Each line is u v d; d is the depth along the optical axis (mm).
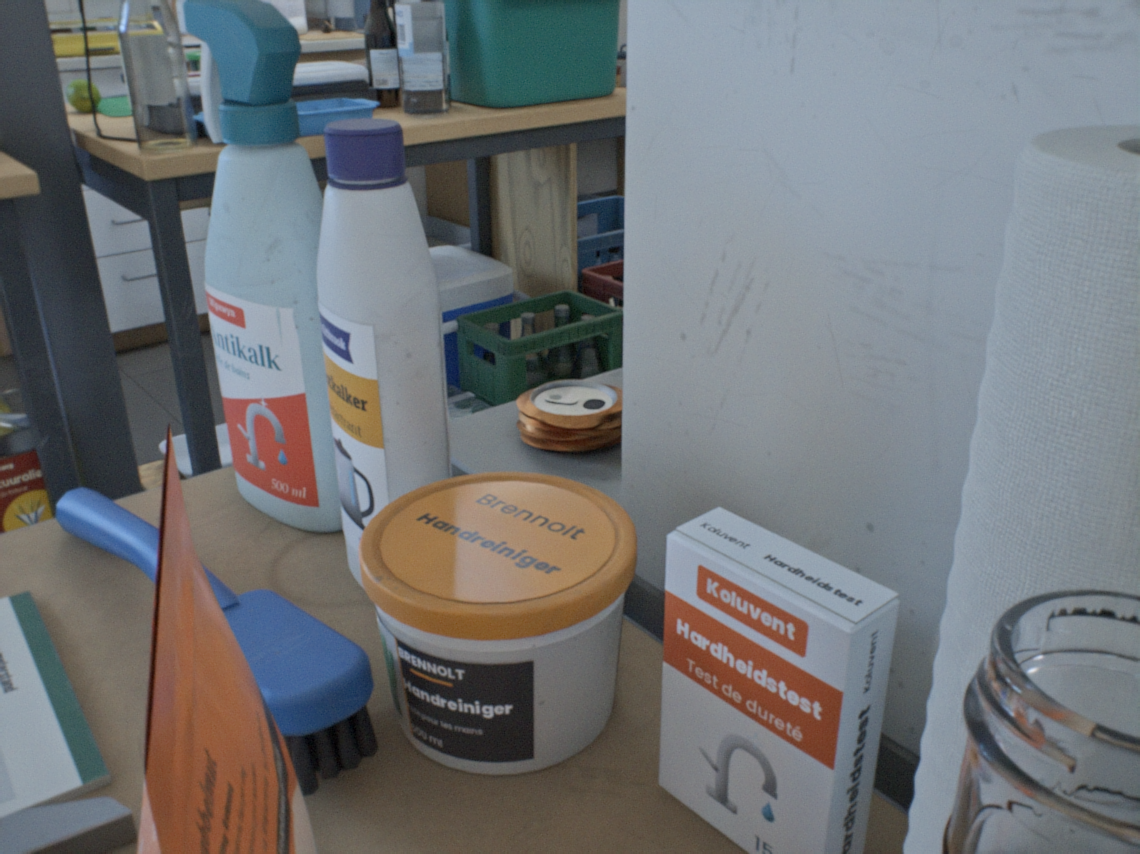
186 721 189
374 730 420
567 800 386
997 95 309
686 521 476
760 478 431
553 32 1894
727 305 419
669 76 411
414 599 364
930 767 255
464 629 359
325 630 400
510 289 2402
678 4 397
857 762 328
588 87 1984
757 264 401
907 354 358
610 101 1987
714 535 344
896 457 373
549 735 392
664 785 388
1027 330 201
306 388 522
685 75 404
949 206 331
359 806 384
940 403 353
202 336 3471
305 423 530
